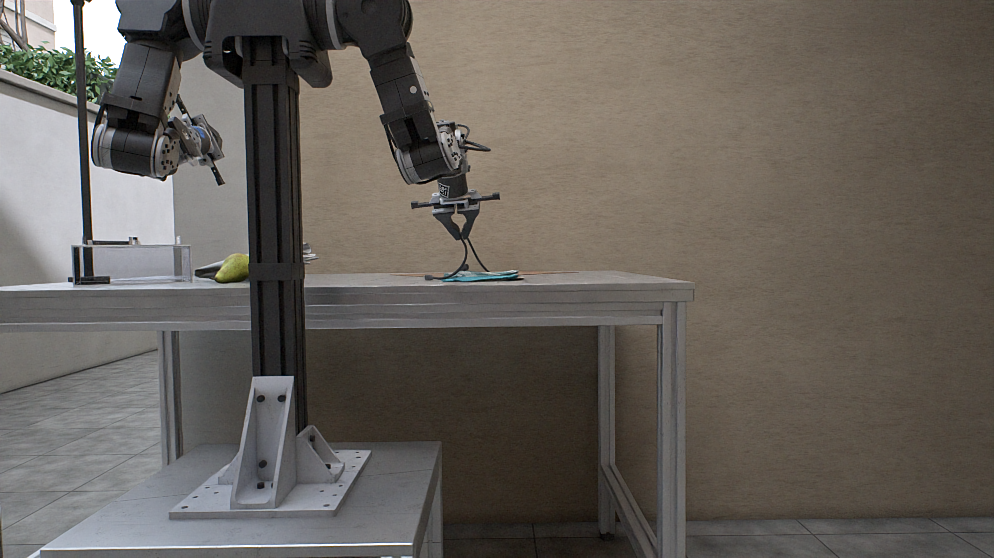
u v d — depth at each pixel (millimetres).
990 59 1808
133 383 4008
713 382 1853
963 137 1819
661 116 1813
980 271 1839
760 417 1859
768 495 1871
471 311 1067
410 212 1825
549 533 1801
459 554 1681
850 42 1805
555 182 1822
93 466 2424
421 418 1855
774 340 1847
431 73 1805
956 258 1837
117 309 1066
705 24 1801
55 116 4225
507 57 1803
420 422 1856
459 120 1812
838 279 1839
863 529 1803
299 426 925
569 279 1218
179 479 961
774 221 1830
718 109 1813
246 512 815
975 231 1833
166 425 1735
